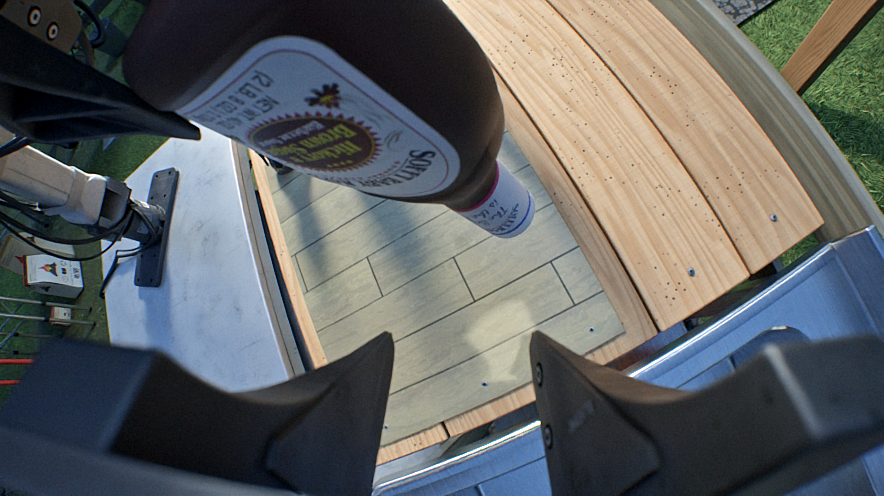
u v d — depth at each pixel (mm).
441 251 448
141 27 82
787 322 330
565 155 434
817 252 333
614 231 403
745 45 433
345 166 157
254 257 490
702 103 400
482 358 413
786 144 451
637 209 401
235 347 469
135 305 544
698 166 390
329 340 463
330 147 140
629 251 395
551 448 109
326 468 74
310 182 516
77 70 94
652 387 72
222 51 86
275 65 96
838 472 318
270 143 141
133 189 605
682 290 372
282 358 449
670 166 399
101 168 2128
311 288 483
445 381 418
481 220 241
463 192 188
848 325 307
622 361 961
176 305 514
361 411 101
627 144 417
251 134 134
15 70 76
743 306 347
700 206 382
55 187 331
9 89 93
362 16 91
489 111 144
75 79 94
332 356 458
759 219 360
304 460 64
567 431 94
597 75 442
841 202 390
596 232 408
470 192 196
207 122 129
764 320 338
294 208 515
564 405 97
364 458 103
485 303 424
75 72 94
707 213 378
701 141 394
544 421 119
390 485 406
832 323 313
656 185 400
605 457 68
